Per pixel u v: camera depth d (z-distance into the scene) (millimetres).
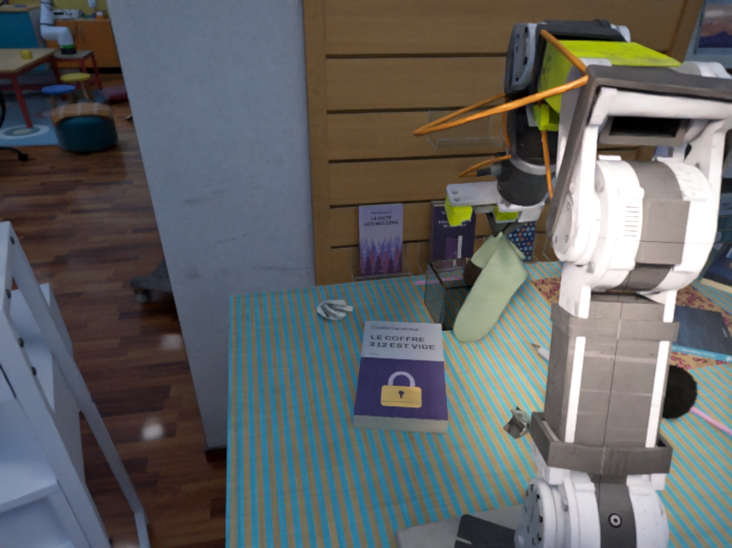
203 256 1249
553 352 347
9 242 637
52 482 642
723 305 821
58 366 870
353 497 518
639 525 310
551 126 434
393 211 1241
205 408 1514
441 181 1239
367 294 827
